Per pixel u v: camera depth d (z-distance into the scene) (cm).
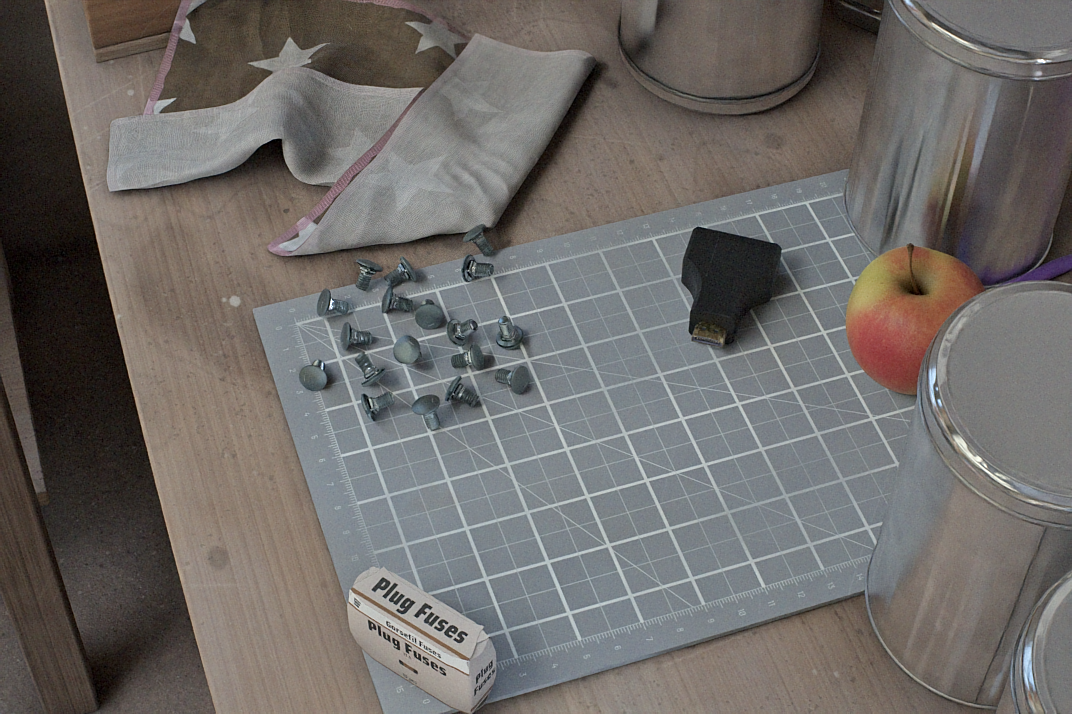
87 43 98.3
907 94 81.4
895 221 85.9
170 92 95.5
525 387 82.7
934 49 78.6
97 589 172.9
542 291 86.6
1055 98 79.2
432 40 96.8
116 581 173.6
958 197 83.1
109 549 175.9
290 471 80.3
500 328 83.8
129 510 178.8
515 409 82.2
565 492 79.3
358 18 98.6
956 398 65.3
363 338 83.9
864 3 100.9
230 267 87.8
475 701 71.6
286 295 86.7
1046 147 81.3
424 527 78.1
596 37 98.6
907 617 71.9
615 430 81.5
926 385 65.9
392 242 88.1
